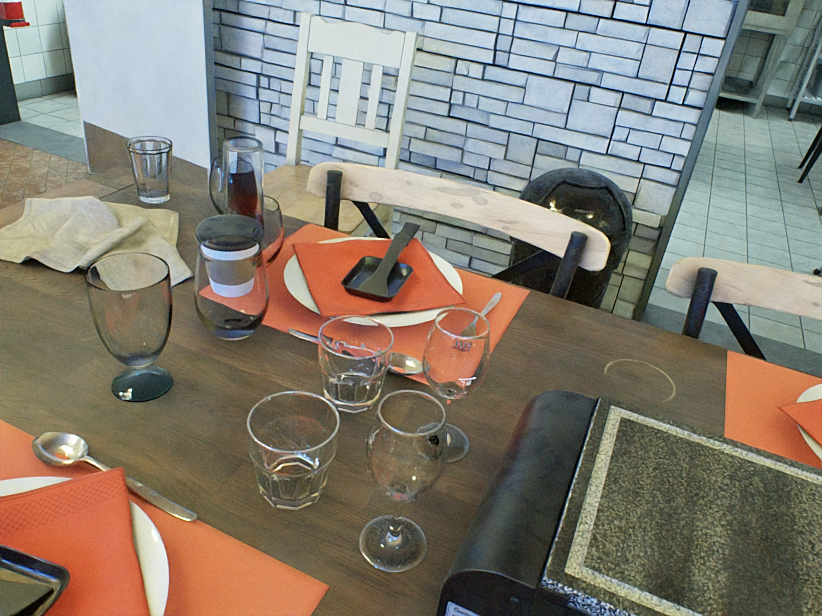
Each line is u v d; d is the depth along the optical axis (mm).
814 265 3153
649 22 1995
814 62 5464
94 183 1194
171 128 2669
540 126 2255
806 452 776
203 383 761
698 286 973
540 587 455
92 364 768
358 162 2602
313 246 1023
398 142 2103
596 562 469
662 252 2272
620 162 2196
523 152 2329
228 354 813
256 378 780
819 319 982
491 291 1019
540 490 535
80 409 703
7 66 3451
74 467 635
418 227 1093
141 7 2490
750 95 5685
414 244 1067
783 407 800
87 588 519
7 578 517
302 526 608
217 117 2779
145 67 2609
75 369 757
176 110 2611
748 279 991
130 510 568
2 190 2861
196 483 636
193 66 2466
